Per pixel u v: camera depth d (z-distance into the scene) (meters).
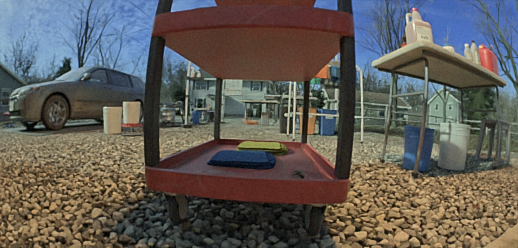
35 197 0.368
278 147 0.820
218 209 0.608
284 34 0.400
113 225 0.408
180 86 29.896
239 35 0.412
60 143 1.294
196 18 0.364
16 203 0.254
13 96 1.489
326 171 0.556
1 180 0.300
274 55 0.561
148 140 0.403
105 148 1.312
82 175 0.676
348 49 0.373
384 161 1.314
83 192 0.549
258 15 0.361
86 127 3.052
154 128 0.410
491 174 0.807
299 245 0.425
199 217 0.539
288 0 0.775
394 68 1.227
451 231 0.378
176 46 0.466
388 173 1.046
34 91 1.671
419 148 0.925
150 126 0.400
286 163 0.665
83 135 1.977
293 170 0.578
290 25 0.362
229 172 0.528
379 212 0.575
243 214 0.569
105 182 0.670
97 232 0.349
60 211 0.364
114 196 0.554
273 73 0.815
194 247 0.391
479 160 1.317
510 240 0.201
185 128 3.812
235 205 0.639
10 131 1.528
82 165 0.837
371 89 41.948
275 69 0.741
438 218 0.466
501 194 0.494
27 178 0.437
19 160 0.587
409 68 1.195
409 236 0.418
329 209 0.632
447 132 1.058
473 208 0.472
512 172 0.761
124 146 1.497
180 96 29.499
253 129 4.308
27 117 1.617
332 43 0.426
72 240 0.272
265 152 0.744
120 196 0.569
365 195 0.727
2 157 0.499
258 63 0.661
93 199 0.525
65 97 2.488
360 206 0.646
